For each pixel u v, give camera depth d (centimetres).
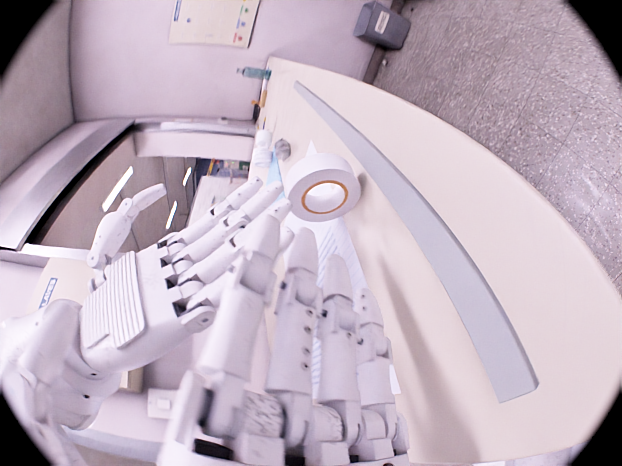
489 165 7.0
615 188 24.6
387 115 13.5
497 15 49.8
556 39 28.6
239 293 6.2
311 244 10.2
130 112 136.1
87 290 38.4
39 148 77.8
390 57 142.5
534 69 45.5
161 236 675.9
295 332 6.5
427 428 8.0
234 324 5.5
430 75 107.3
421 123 10.6
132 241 440.4
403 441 5.2
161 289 10.6
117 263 11.7
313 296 8.1
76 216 70.2
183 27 101.6
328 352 7.1
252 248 7.8
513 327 5.5
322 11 117.4
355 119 17.6
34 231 40.4
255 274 7.1
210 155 154.4
